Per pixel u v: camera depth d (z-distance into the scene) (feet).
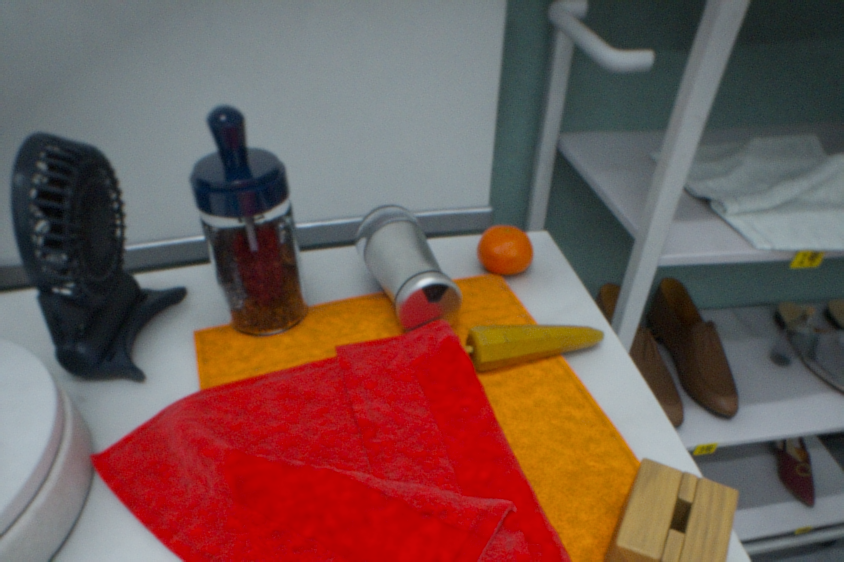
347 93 1.933
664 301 2.952
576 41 1.652
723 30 1.306
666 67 2.288
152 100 1.831
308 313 1.610
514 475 1.235
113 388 1.458
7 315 1.635
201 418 1.331
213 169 1.240
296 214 2.254
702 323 2.800
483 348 1.401
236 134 1.181
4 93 1.749
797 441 4.128
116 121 1.857
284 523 1.177
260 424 1.350
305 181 2.154
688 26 2.189
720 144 2.315
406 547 1.100
